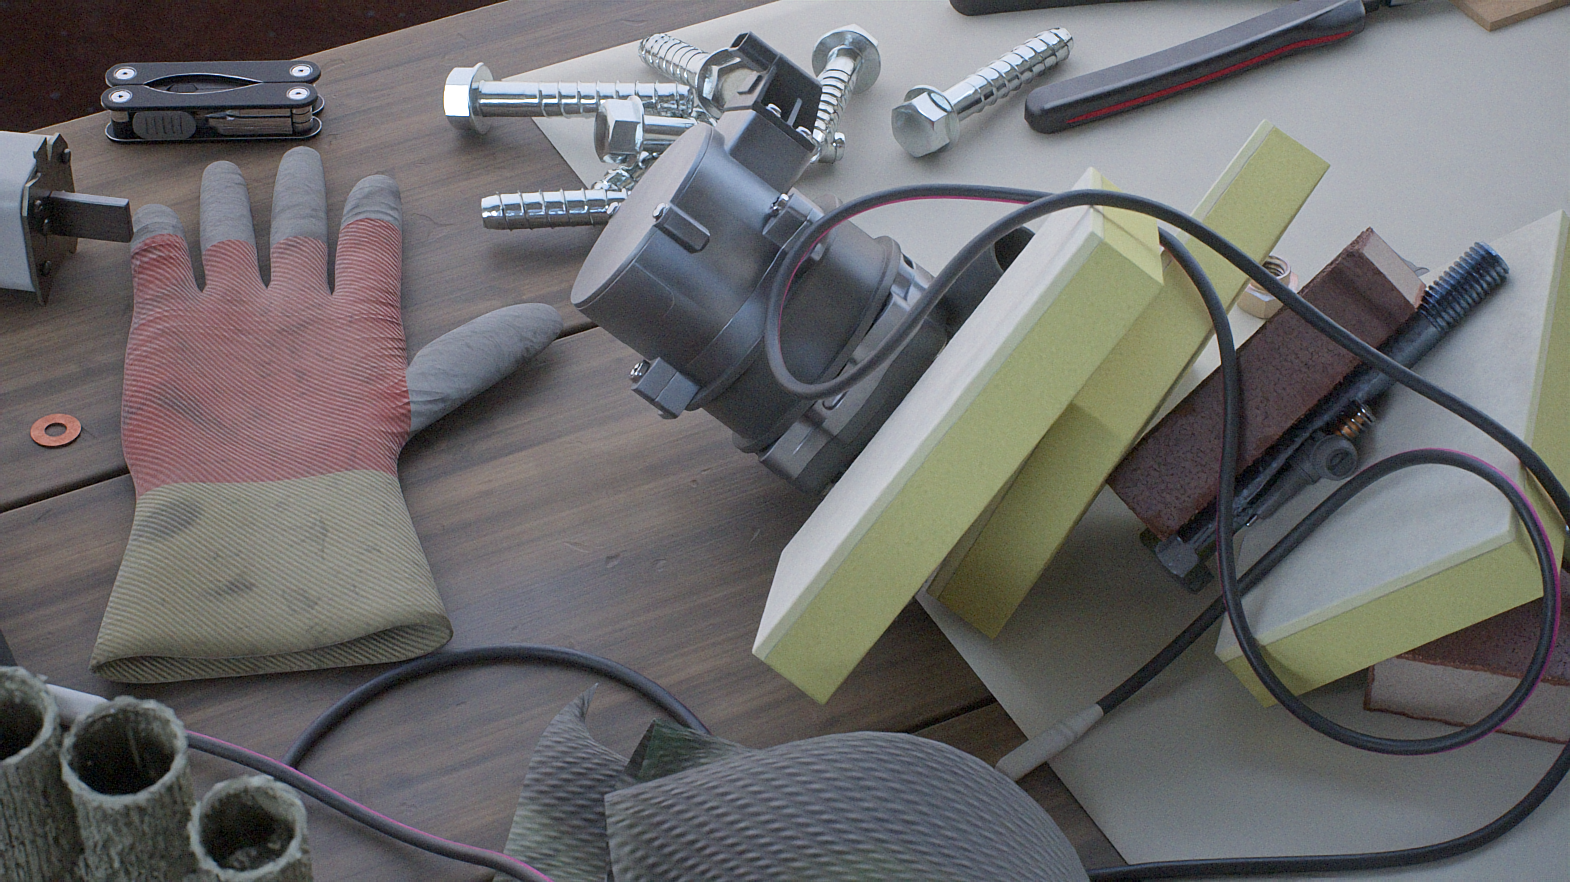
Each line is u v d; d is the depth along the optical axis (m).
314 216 1.211
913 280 1.086
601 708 1.050
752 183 1.071
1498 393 1.037
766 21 1.326
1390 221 1.231
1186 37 1.318
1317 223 1.231
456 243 1.223
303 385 1.151
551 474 1.130
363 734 1.042
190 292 1.181
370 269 1.186
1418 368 1.079
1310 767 1.031
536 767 1.006
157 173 1.254
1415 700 1.041
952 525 0.973
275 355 1.162
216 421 1.132
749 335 1.065
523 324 1.162
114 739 0.790
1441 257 1.216
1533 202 1.240
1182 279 1.044
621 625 1.077
